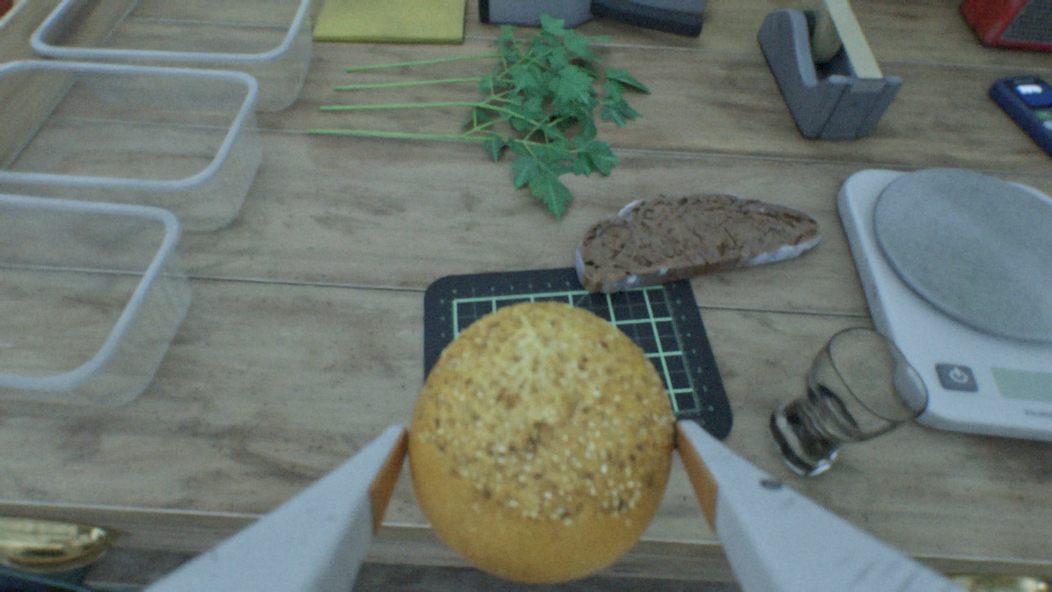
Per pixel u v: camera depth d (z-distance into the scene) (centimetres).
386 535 31.9
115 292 37.5
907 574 9.3
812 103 46.1
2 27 42.3
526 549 13.4
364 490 12.5
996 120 50.6
